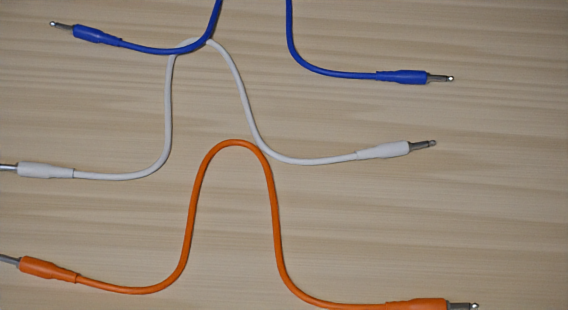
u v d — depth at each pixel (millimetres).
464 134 531
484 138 530
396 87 550
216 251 480
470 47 571
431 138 529
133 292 461
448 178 513
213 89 544
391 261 481
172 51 551
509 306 468
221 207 496
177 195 500
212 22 567
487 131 533
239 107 537
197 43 555
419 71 548
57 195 497
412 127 533
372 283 473
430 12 588
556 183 513
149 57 557
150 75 549
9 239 480
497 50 571
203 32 571
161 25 573
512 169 518
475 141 529
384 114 538
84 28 558
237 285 469
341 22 580
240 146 520
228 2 586
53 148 515
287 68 556
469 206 502
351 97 544
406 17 584
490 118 539
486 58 566
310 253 482
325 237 488
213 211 495
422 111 540
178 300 463
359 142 525
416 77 546
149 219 490
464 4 593
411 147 517
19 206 492
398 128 532
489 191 509
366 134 529
